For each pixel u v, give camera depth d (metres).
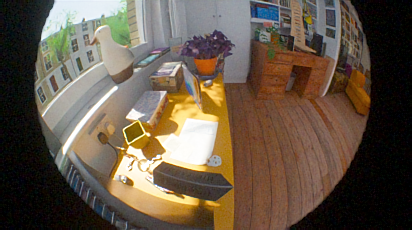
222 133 0.400
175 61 0.892
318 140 0.568
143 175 0.231
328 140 0.468
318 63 0.899
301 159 0.514
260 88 1.346
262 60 1.222
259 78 1.363
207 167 0.278
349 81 0.665
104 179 0.070
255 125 1.058
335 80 0.938
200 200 0.171
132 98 0.562
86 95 0.307
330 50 0.819
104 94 0.374
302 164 0.462
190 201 0.168
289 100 1.291
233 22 1.358
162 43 0.964
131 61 0.501
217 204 0.155
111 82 0.489
